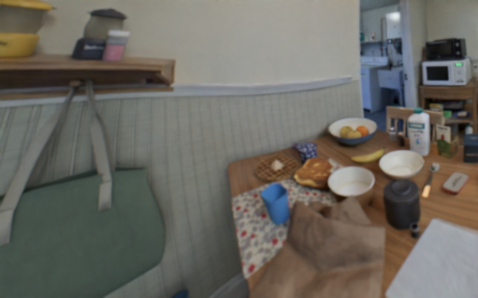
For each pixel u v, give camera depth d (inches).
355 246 4.93
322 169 14.83
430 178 15.00
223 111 14.27
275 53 25.90
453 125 67.80
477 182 12.92
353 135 25.54
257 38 23.50
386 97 120.92
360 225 6.66
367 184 14.11
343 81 37.78
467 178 13.59
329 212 7.54
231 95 16.42
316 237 4.99
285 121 22.88
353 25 45.90
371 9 163.74
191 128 9.27
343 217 7.45
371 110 103.86
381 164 17.64
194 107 10.76
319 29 36.17
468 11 80.49
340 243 4.93
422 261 4.27
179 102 9.25
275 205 6.44
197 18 14.59
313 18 35.38
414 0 83.54
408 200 8.95
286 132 22.05
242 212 5.44
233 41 19.44
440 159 19.94
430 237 6.31
